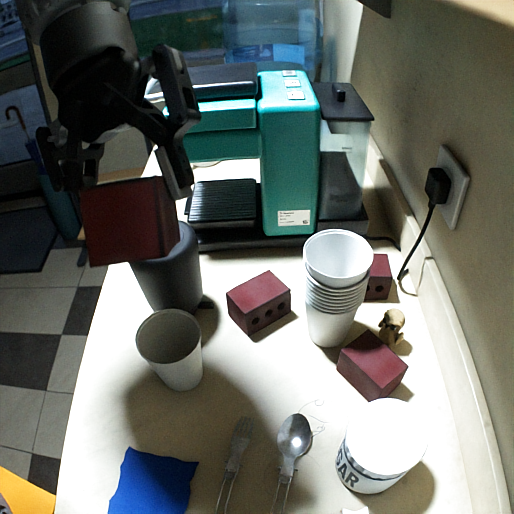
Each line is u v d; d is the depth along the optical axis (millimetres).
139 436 446
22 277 1945
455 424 428
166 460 419
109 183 225
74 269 1972
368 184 815
